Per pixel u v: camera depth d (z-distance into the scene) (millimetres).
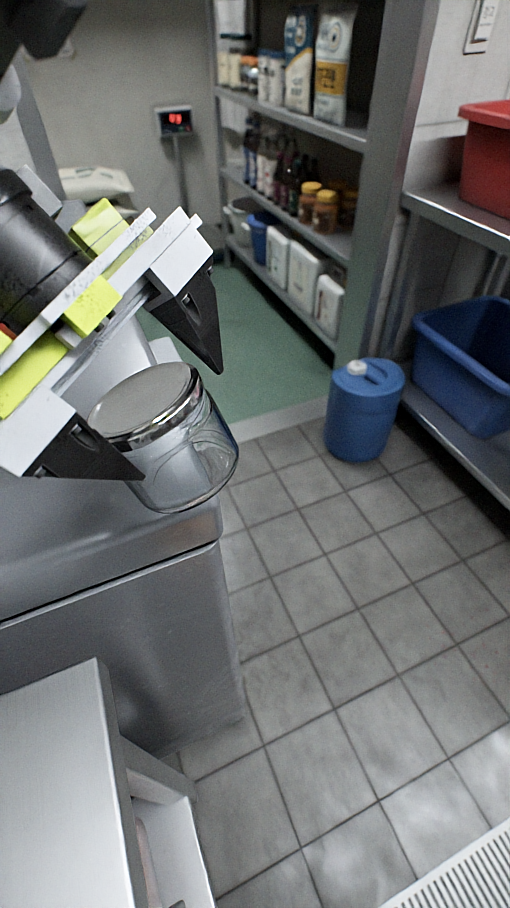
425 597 1267
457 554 1362
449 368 1426
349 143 1355
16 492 363
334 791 960
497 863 876
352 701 1082
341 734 1034
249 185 2208
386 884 857
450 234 1427
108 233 242
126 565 363
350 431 1515
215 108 2240
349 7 1254
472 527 1431
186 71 2575
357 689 1101
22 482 371
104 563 348
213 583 453
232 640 609
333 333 1841
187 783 862
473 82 1112
